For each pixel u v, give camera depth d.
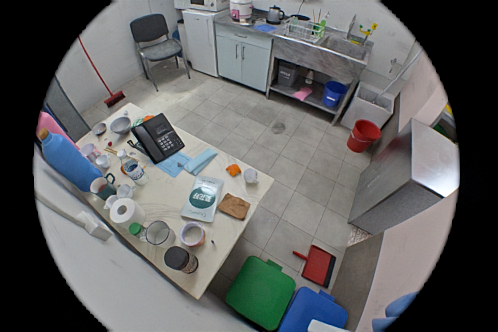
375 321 0.540
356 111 1.959
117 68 2.353
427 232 0.657
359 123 1.896
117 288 0.307
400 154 1.114
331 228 1.490
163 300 0.430
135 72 2.625
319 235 1.457
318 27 1.761
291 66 1.995
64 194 0.599
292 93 2.170
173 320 0.352
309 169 1.811
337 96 1.923
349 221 1.454
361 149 1.893
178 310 0.435
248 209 0.787
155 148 0.873
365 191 1.431
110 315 0.206
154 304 0.365
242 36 1.906
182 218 0.755
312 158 1.888
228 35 2.019
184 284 0.621
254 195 0.825
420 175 0.882
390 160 1.229
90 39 1.827
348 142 1.973
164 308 0.383
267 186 0.852
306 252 1.382
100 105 2.273
